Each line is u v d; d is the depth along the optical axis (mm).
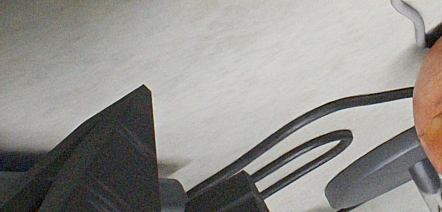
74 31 199
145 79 244
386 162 498
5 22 180
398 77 384
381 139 490
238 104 306
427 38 351
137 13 206
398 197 668
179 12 217
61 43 201
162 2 207
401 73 380
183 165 340
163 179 312
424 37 333
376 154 500
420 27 319
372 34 310
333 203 532
